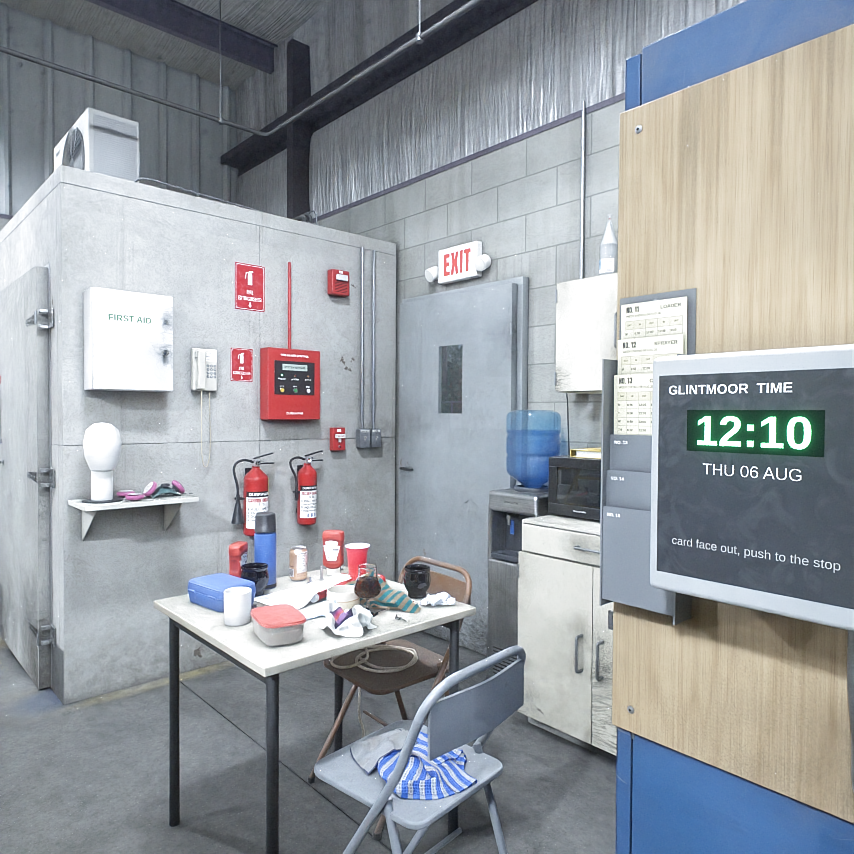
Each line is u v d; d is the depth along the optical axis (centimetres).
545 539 269.5
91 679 306.7
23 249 353.3
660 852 82.1
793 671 69.0
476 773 162.4
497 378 351.7
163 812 219.4
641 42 316.0
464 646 372.7
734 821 75.2
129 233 313.9
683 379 64.0
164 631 329.3
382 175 467.5
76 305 299.0
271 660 161.3
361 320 406.0
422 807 148.3
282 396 361.5
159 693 311.7
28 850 200.4
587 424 321.0
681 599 75.3
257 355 360.7
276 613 179.4
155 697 307.3
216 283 343.8
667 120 78.7
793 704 69.0
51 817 216.6
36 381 309.9
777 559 57.8
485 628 360.2
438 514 387.7
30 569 324.1
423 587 213.8
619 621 84.3
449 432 379.9
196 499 310.3
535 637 273.2
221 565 349.1
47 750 259.2
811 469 55.7
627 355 81.2
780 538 57.6
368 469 414.5
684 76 78.6
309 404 373.4
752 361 59.2
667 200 78.8
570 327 288.3
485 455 358.9
